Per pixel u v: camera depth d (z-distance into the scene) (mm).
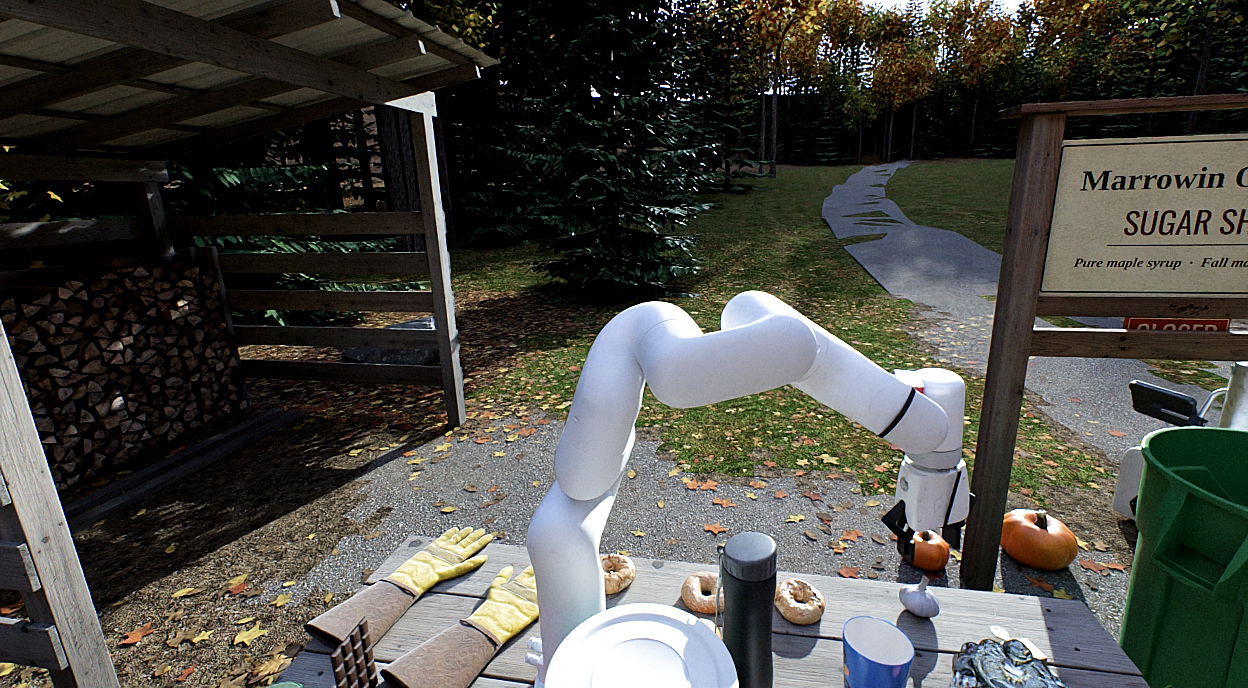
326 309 3630
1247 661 1232
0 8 1344
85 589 1521
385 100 2798
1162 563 1320
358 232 3448
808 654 827
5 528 1393
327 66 2404
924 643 841
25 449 1387
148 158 3625
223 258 3677
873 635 759
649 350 584
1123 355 1779
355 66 2627
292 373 3809
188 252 3670
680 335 571
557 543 667
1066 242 1714
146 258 3640
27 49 2061
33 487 1404
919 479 776
